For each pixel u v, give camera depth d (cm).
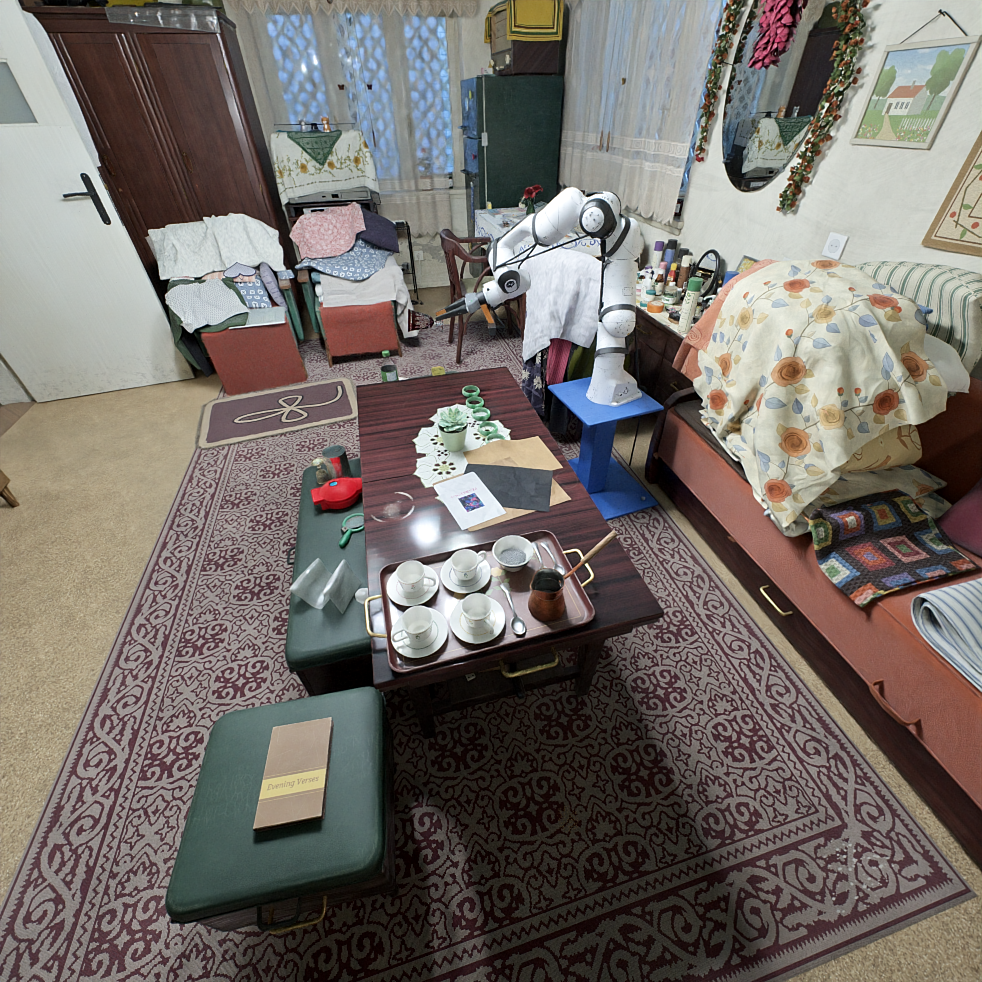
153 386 306.6
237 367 285.9
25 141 223.9
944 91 139.3
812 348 123.0
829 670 139.2
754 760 127.4
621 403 180.5
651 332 240.5
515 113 343.3
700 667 148.5
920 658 108.5
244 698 142.9
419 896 106.6
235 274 285.5
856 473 146.0
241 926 89.6
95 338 280.8
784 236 201.8
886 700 119.2
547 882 108.1
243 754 91.9
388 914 104.3
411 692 112.5
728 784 123.0
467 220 427.5
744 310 142.4
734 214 226.6
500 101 336.6
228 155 318.5
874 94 157.6
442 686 144.9
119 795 123.2
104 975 97.6
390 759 108.5
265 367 293.1
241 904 76.1
